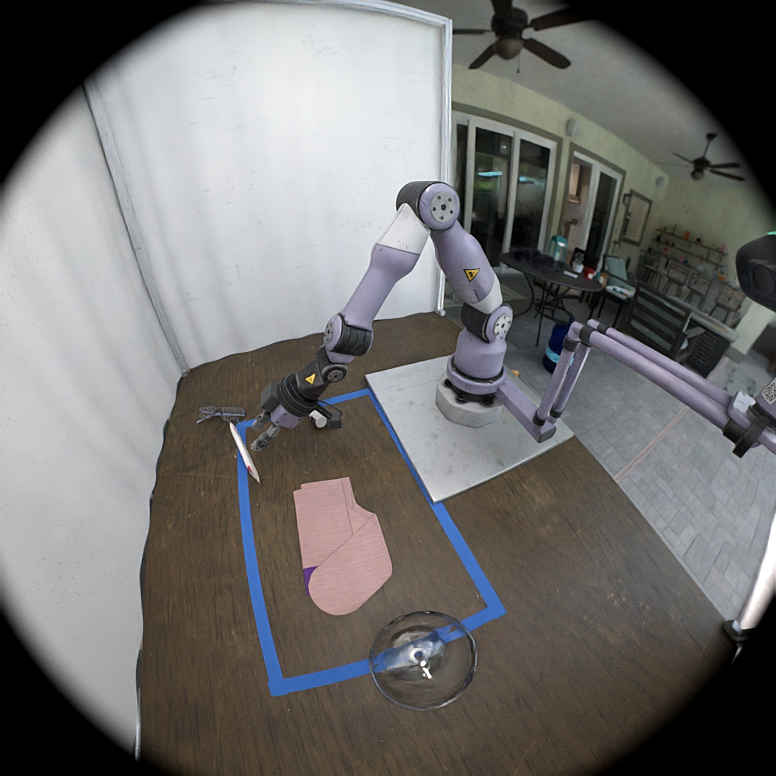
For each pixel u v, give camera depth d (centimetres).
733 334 170.0
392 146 56.2
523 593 31.1
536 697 19.5
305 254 70.4
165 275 57.2
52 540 17.3
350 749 16.8
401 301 90.4
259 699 20.5
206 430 56.9
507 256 233.9
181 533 38.0
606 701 16.8
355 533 39.4
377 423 58.0
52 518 18.5
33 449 18.1
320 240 69.1
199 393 67.1
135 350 48.4
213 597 30.7
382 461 50.9
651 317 195.2
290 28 28.4
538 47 90.1
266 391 40.8
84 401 29.1
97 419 31.8
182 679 20.4
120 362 42.3
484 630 27.9
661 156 268.2
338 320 33.2
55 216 21.8
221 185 49.2
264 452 52.6
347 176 59.2
